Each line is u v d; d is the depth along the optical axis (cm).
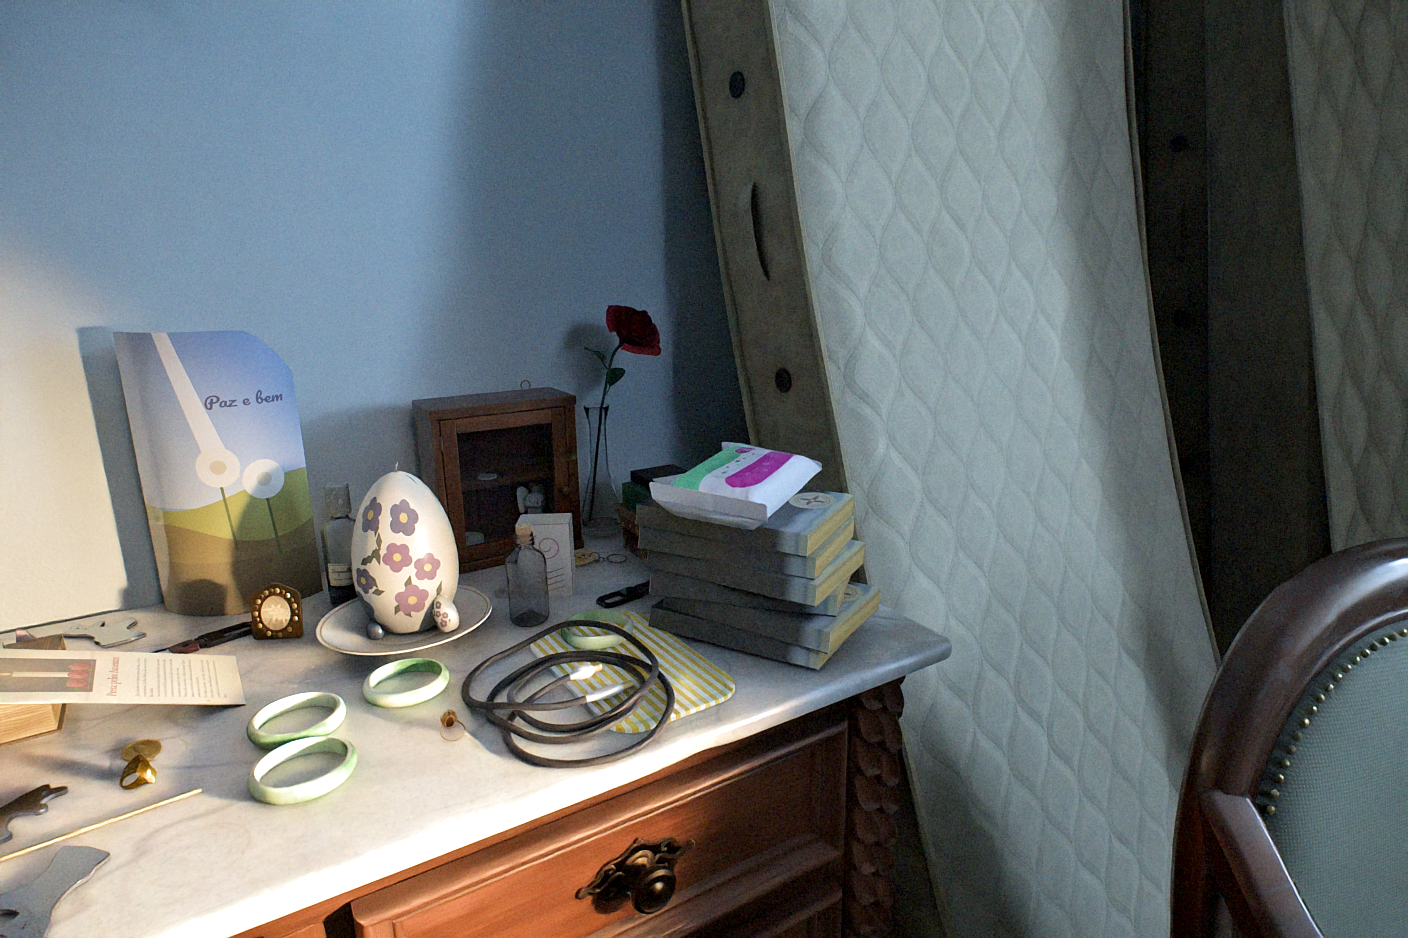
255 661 73.3
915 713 89.4
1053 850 96.6
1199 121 147.0
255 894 46.4
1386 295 105.4
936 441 95.4
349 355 92.9
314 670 71.6
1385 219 104.2
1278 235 132.4
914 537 91.9
